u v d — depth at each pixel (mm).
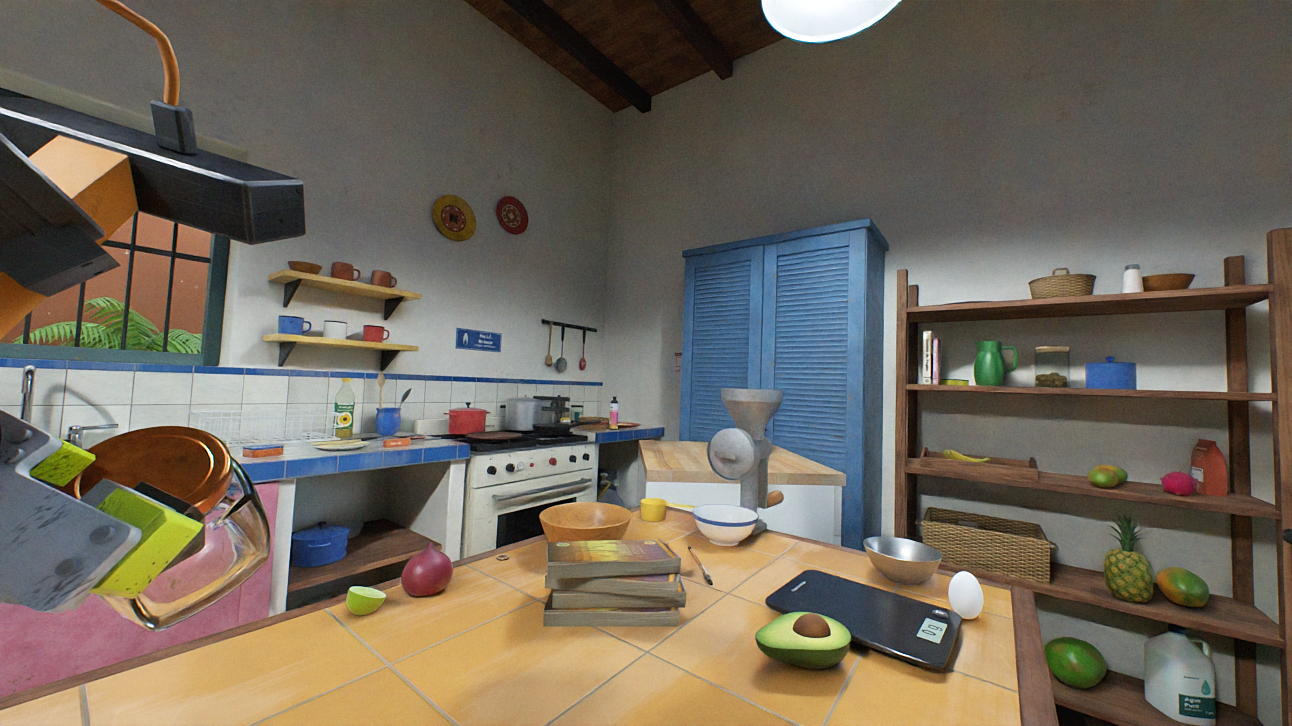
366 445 1789
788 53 2855
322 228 2119
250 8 1914
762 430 1010
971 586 637
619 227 3619
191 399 1768
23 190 126
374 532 2110
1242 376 1660
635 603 598
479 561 780
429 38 2520
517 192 2983
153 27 174
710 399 2523
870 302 2163
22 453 163
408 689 455
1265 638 1386
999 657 551
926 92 2374
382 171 2326
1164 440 1793
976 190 2216
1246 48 1732
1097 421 1911
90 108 1632
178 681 454
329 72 2141
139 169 183
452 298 2625
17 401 1453
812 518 1456
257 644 520
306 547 1702
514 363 2963
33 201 128
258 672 472
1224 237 1734
